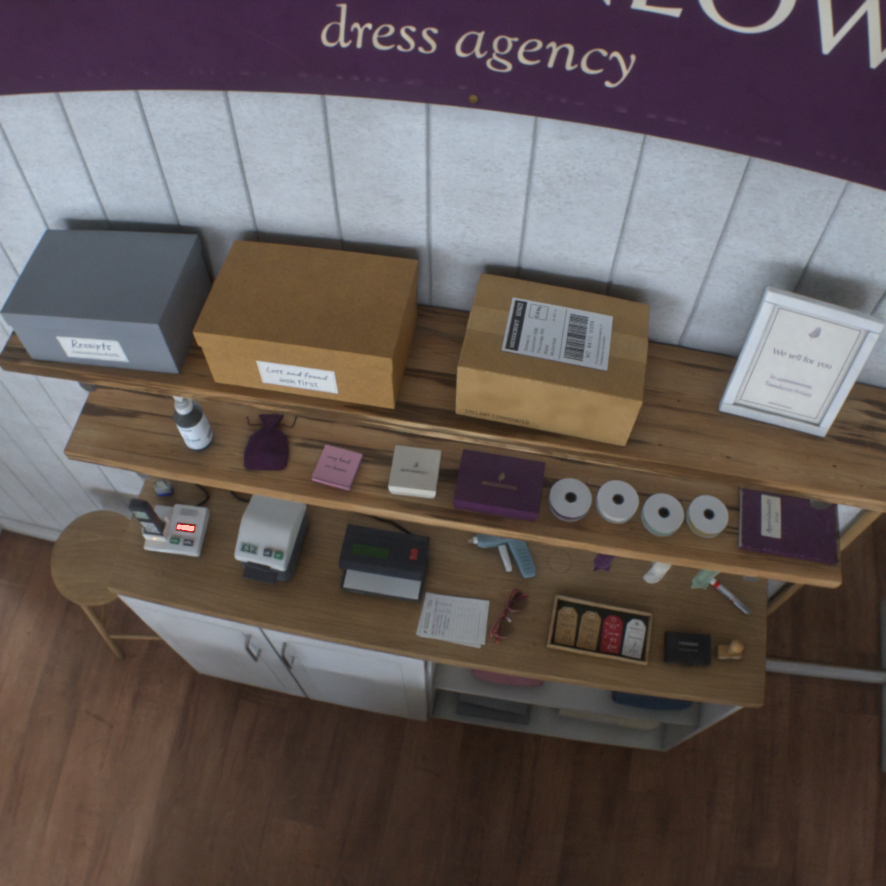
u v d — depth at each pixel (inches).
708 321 45.98
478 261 45.67
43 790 92.42
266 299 43.63
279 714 98.93
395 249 46.05
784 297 38.85
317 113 37.90
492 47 31.91
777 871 87.40
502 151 38.15
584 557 71.88
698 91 31.55
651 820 91.75
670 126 33.64
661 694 65.94
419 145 38.78
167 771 94.69
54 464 85.51
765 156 33.68
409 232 44.58
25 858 87.56
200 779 94.35
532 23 30.42
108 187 44.80
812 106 30.49
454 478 58.09
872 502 43.21
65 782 93.18
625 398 40.82
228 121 39.12
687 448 44.77
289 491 57.56
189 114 38.97
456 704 96.03
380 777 95.04
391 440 59.68
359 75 34.46
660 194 38.40
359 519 73.81
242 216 45.60
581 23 29.92
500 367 41.72
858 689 99.15
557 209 40.89
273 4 31.43
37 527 107.24
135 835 90.25
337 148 39.83
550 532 55.95
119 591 70.27
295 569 71.32
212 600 69.74
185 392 47.31
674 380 47.14
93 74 35.96
